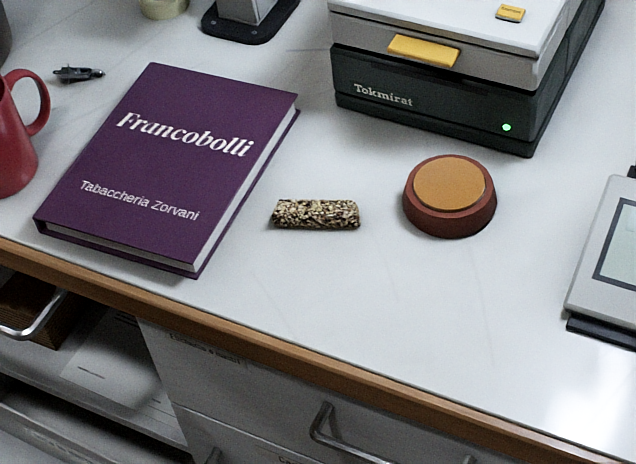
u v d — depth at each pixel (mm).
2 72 1087
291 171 954
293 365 835
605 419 762
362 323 838
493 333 820
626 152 931
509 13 861
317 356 821
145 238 886
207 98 993
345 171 948
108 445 1681
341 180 941
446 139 962
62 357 1312
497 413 774
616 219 830
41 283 1302
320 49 1061
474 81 899
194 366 948
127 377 1281
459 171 896
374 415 857
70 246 920
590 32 1026
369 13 892
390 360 813
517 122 906
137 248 881
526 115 895
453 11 877
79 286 911
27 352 1322
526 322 824
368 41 918
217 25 1090
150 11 1111
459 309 838
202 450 1103
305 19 1095
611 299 806
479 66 880
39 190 969
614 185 842
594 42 1031
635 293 803
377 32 905
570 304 812
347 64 949
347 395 832
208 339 871
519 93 885
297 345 833
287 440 978
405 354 815
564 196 904
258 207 929
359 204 920
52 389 1283
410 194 890
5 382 1747
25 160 961
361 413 865
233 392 952
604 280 813
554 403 774
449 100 924
